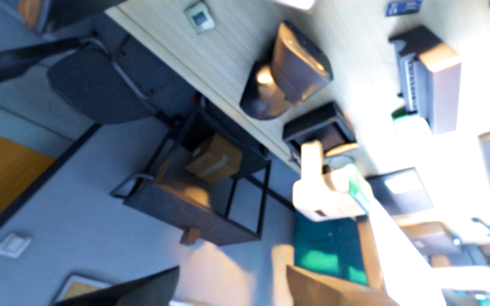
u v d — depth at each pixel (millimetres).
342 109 404
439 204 578
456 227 652
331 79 270
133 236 1287
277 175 2204
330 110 377
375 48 316
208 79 404
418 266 497
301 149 455
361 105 391
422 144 410
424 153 452
